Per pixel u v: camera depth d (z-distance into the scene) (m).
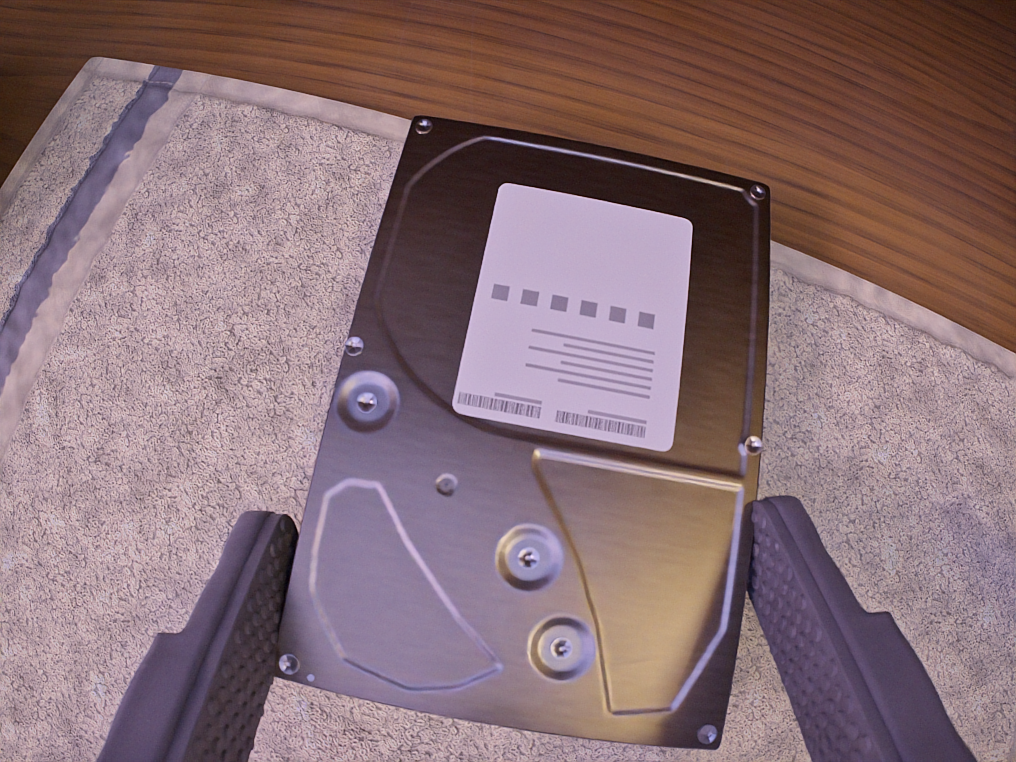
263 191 0.189
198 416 0.169
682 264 0.159
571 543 0.139
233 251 0.183
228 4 0.219
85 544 0.157
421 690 0.129
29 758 0.139
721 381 0.151
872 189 0.206
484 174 0.164
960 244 0.202
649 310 0.155
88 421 0.167
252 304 0.179
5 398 0.167
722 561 0.139
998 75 0.232
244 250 0.183
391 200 0.160
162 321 0.176
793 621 0.116
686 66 0.216
